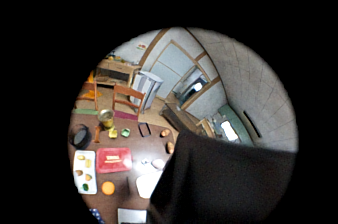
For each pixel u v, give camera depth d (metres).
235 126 2.683
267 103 0.420
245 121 2.113
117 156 0.190
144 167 0.308
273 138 0.585
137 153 0.312
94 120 0.135
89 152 0.091
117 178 0.174
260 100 0.577
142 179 0.259
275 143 0.533
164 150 0.463
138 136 0.357
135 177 0.245
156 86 0.871
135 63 0.571
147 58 0.586
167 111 1.742
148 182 0.275
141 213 0.148
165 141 0.508
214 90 2.121
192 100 2.560
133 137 0.329
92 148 0.113
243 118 2.175
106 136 0.194
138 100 0.866
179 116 1.524
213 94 2.344
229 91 1.786
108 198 0.089
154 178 0.310
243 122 2.433
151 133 0.442
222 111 3.220
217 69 1.130
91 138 0.112
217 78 1.523
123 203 0.129
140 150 0.333
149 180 0.285
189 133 0.054
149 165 0.335
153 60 0.706
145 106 1.128
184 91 3.021
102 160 0.127
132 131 0.336
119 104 0.834
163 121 1.665
